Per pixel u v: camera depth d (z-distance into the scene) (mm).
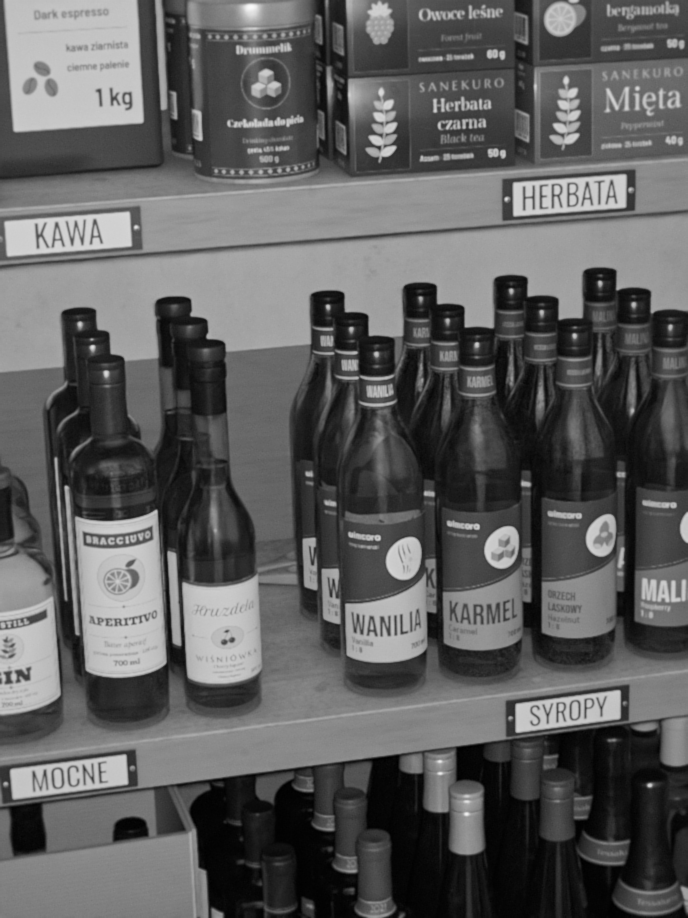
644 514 1872
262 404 2197
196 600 1789
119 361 1731
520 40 1743
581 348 1820
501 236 2205
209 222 1666
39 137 1739
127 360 2150
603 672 1888
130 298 2132
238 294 2157
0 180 1742
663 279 2262
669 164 1743
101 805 2116
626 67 1734
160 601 1790
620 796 2082
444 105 1707
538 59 1715
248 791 2065
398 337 2211
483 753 2128
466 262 2205
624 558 1966
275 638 1983
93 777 1777
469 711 1845
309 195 1679
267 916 1918
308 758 1822
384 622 1827
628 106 1744
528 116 1742
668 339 1838
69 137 1745
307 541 1994
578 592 1863
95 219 1642
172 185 1698
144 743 1783
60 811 2106
